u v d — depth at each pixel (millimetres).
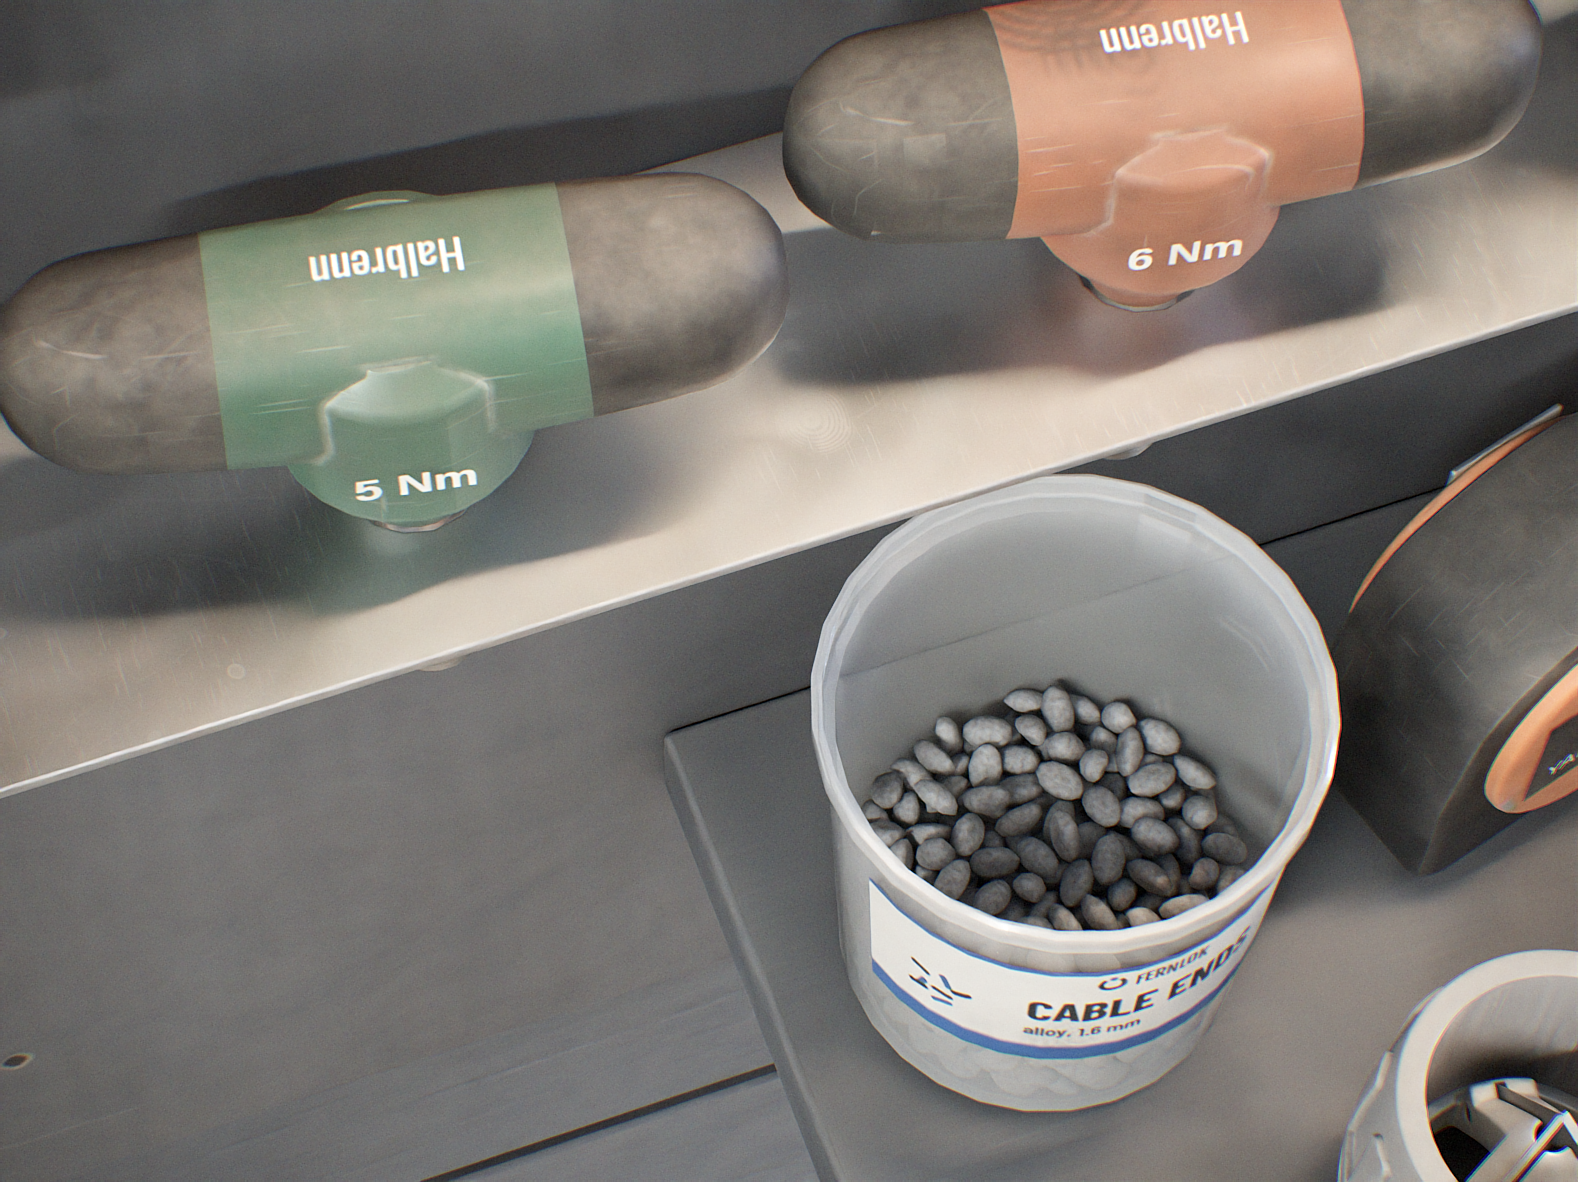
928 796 610
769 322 459
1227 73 465
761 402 494
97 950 641
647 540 484
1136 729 620
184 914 641
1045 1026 576
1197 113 465
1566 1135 561
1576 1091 594
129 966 650
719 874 633
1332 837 638
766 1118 863
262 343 445
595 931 703
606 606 480
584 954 710
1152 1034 588
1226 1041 620
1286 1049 619
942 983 574
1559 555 589
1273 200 478
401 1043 714
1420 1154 550
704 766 643
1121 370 497
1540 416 607
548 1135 828
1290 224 509
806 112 465
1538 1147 561
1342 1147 586
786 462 490
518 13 475
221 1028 682
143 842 616
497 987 708
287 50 465
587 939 705
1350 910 631
